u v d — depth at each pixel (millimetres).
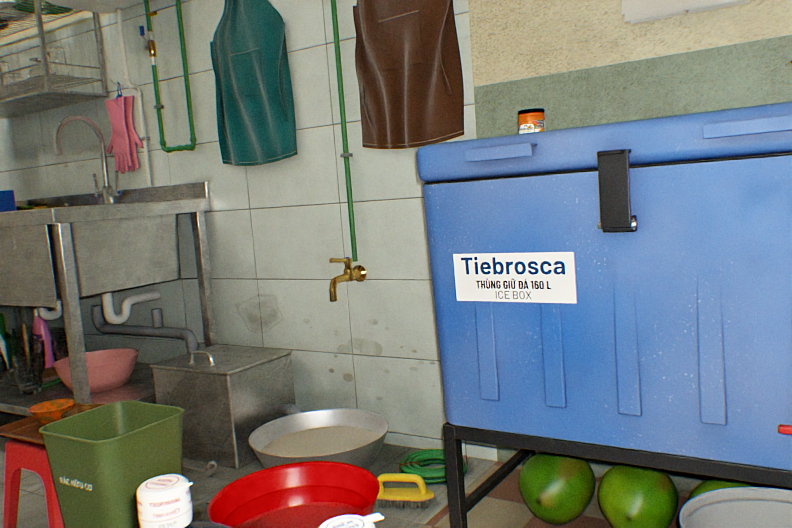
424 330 2203
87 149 2994
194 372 2268
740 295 1214
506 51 1940
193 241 2717
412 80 2052
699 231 1233
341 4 2211
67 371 2466
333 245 2353
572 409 1411
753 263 1196
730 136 1184
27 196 3278
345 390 2407
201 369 2247
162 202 2455
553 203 1366
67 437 1517
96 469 1491
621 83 1788
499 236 1438
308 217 2395
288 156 2382
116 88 2841
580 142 1320
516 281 1430
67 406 1907
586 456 1413
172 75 2658
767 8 1599
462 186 1466
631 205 1288
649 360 1314
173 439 1613
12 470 1831
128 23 2752
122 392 2482
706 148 1207
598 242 1331
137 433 1529
